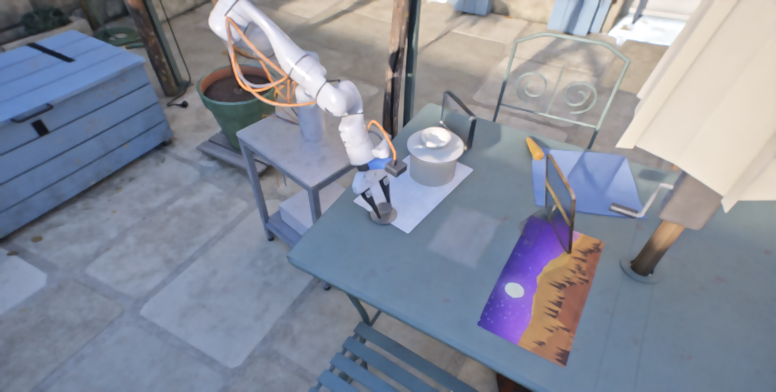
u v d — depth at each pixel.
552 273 1.148
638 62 3.374
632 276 1.144
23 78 2.173
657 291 1.117
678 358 1.001
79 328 1.868
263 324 1.868
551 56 3.466
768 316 1.078
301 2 4.166
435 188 1.364
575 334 1.033
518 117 2.922
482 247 1.207
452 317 1.058
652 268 1.132
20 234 2.213
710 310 1.084
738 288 1.128
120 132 2.397
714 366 0.992
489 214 1.293
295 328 1.855
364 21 3.911
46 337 1.845
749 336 1.042
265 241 2.180
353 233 1.240
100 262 2.096
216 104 2.232
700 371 0.983
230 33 1.083
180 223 2.262
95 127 2.281
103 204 2.352
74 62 2.289
